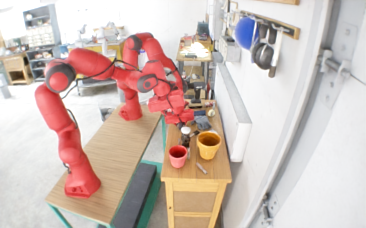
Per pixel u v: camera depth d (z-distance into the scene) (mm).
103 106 3471
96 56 724
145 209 1659
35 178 2028
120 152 1269
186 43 3468
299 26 536
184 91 1297
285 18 626
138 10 3981
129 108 1541
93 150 1277
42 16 3943
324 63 340
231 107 1213
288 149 546
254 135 999
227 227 1430
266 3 789
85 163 905
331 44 346
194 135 1369
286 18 618
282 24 621
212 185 1136
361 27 240
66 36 4328
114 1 3872
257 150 940
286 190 512
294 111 444
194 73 4170
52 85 614
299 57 554
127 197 1650
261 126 902
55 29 4072
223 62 1816
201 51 3218
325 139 360
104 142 1349
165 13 4000
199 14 3972
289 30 567
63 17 4058
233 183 1384
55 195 951
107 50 4028
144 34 1212
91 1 3860
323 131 367
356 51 262
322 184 353
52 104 689
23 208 1662
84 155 878
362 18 233
